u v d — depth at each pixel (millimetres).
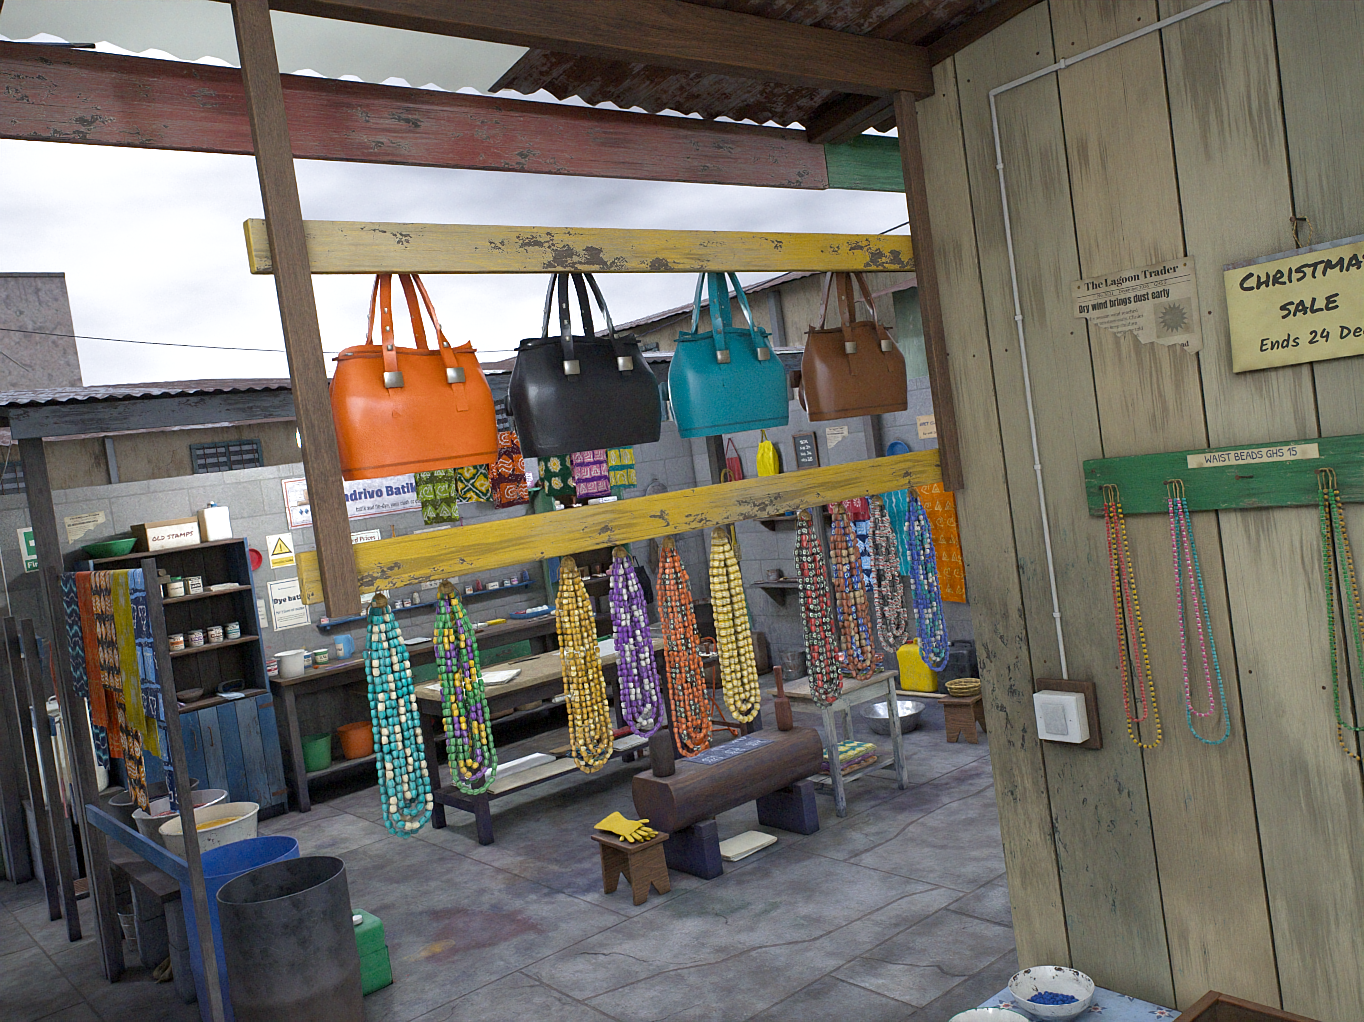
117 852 5217
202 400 5174
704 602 9739
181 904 4579
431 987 4400
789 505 1933
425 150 1890
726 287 1958
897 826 5438
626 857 5161
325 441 1408
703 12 1842
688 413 1859
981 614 2286
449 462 1552
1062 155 2028
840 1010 3784
